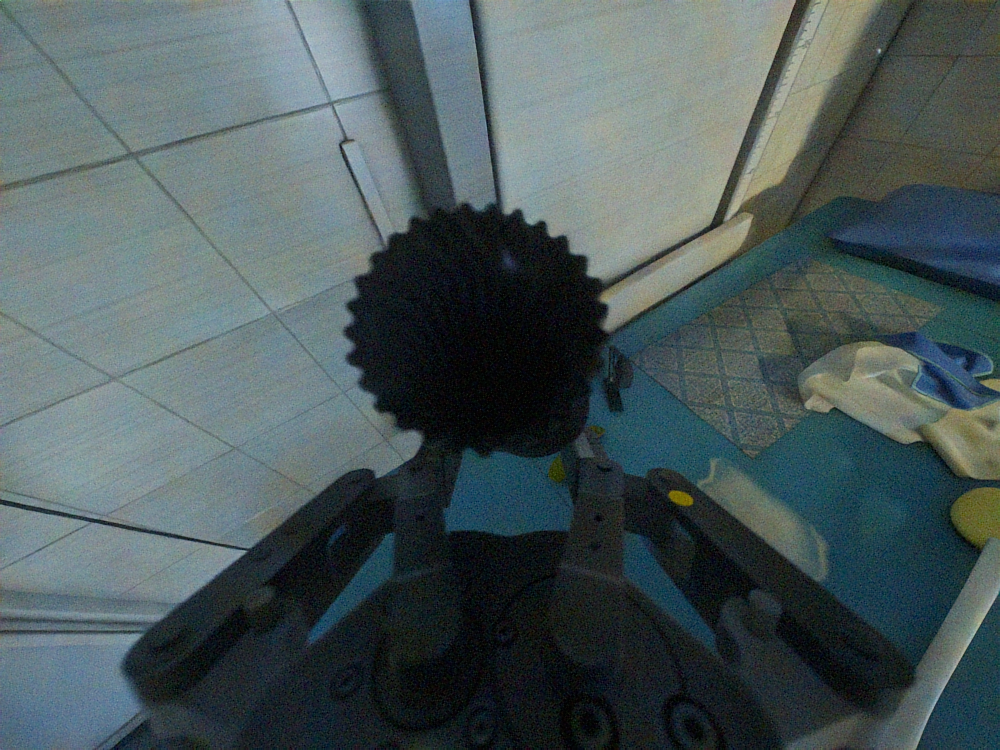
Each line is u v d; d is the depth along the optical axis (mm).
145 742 782
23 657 538
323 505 90
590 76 403
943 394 526
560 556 73
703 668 52
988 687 330
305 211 419
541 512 494
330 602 86
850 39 831
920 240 688
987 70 847
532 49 350
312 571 80
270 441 603
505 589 66
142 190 333
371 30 353
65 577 544
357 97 381
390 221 483
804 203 1285
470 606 63
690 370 628
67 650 581
